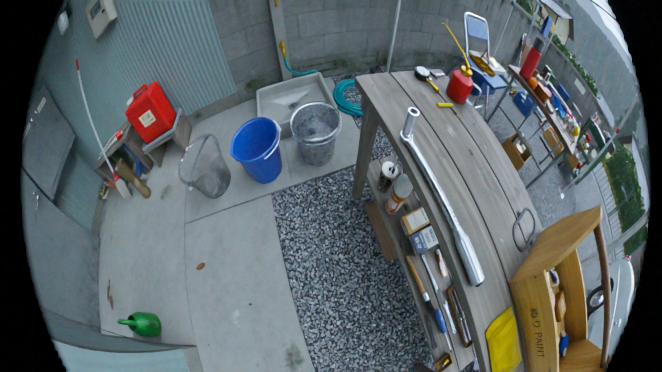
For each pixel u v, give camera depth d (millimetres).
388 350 696
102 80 483
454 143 437
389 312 780
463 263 291
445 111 495
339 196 1065
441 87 555
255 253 907
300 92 1412
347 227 985
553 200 1004
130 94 777
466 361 473
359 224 989
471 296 269
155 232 911
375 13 1195
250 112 1388
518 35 1463
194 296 766
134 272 747
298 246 938
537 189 1067
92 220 737
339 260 907
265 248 921
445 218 345
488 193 369
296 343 711
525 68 553
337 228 976
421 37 1464
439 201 348
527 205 349
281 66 1265
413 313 773
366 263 894
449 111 496
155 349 401
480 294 268
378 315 780
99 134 710
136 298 663
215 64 1087
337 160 1166
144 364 249
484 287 273
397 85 540
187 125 1263
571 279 166
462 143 438
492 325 230
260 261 889
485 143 444
